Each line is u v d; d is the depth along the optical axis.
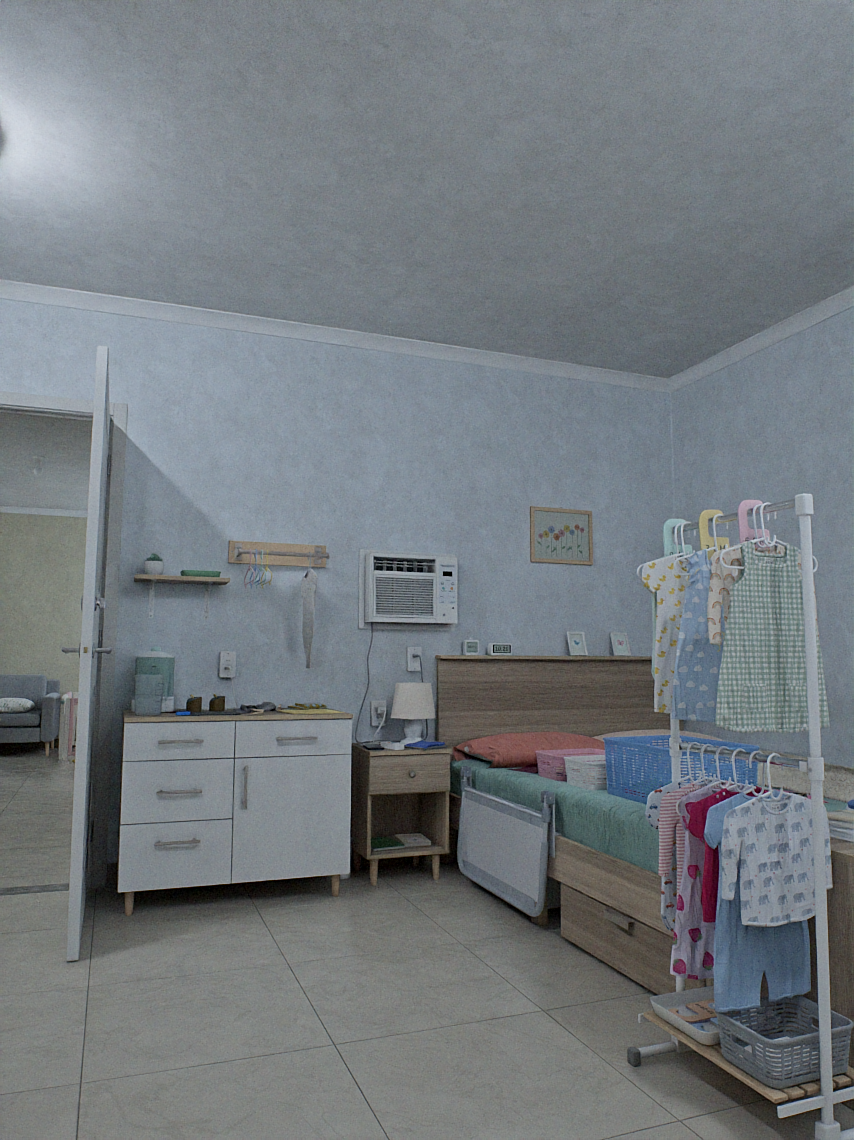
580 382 4.585
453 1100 1.796
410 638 4.067
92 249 3.255
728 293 3.621
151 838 3.095
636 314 3.855
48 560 8.960
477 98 2.365
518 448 4.399
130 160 2.666
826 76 2.251
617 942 2.531
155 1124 1.687
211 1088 1.837
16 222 3.046
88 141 2.564
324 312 3.856
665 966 2.307
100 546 3.272
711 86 2.301
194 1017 2.207
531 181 2.782
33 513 8.947
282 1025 2.166
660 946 2.333
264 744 3.282
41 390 3.580
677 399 4.738
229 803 3.210
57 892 3.375
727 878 1.693
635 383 4.698
